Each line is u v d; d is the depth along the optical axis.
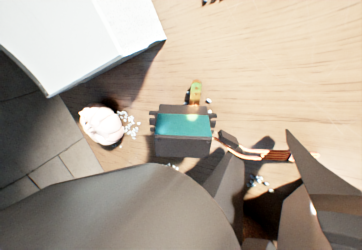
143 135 0.245
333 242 0.066
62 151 1.542
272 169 0.168
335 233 0.062
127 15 0.125
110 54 0.124
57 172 1.515
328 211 0.066
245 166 0.182
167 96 0.186
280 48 0.118
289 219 0.149
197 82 0.149
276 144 0.153
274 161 0.163
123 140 0.278
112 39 0.116
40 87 0.206
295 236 0.131
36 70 0.190
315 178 0.091
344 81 0.112
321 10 0.102
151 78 0.185
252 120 0.153
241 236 0.128
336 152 0.134
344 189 0.082
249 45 0.125
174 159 0.237
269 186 0.180
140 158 0.281
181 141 0.128
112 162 0.340
